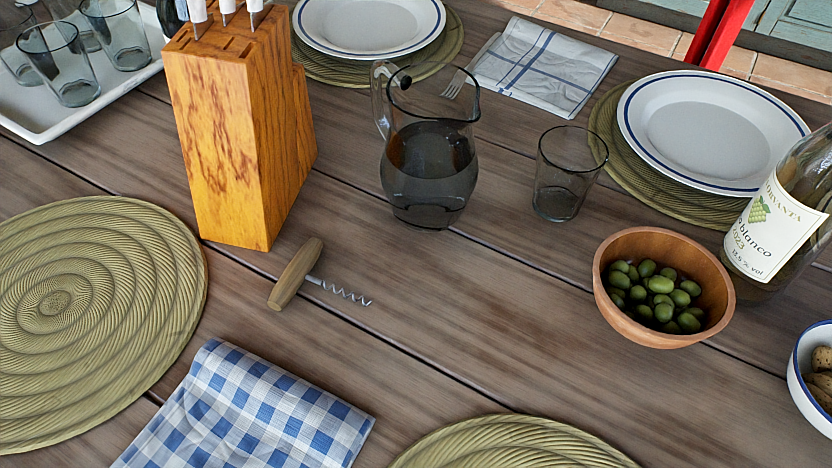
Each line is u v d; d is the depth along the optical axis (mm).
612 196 674
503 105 781
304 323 562
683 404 512
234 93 504
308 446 473
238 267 604
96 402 503
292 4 945
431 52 850
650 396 517
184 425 492
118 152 715
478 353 543
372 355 540
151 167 699
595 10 2362
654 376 529
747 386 524
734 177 679
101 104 742
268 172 574
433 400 513
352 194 673
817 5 1933
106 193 670
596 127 744
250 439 485
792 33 2027
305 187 679
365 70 820
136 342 540
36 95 780
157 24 889
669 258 578
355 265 607
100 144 724
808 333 511
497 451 479
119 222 635
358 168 701
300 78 610
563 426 493
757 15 2044
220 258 611
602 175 697
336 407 496
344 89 801
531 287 591
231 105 513
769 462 481
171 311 562
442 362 536
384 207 660
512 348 546
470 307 575
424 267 606
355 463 477
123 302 568
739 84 767
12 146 720
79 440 488
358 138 736
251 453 478
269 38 519
